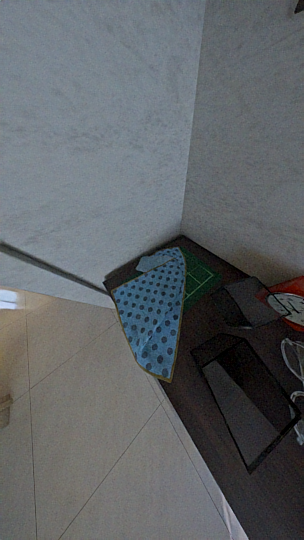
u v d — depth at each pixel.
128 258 0.307
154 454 0.482
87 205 0.161
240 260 0.276
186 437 0.508
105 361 0.680
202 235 0.323
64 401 0.581
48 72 0.086
